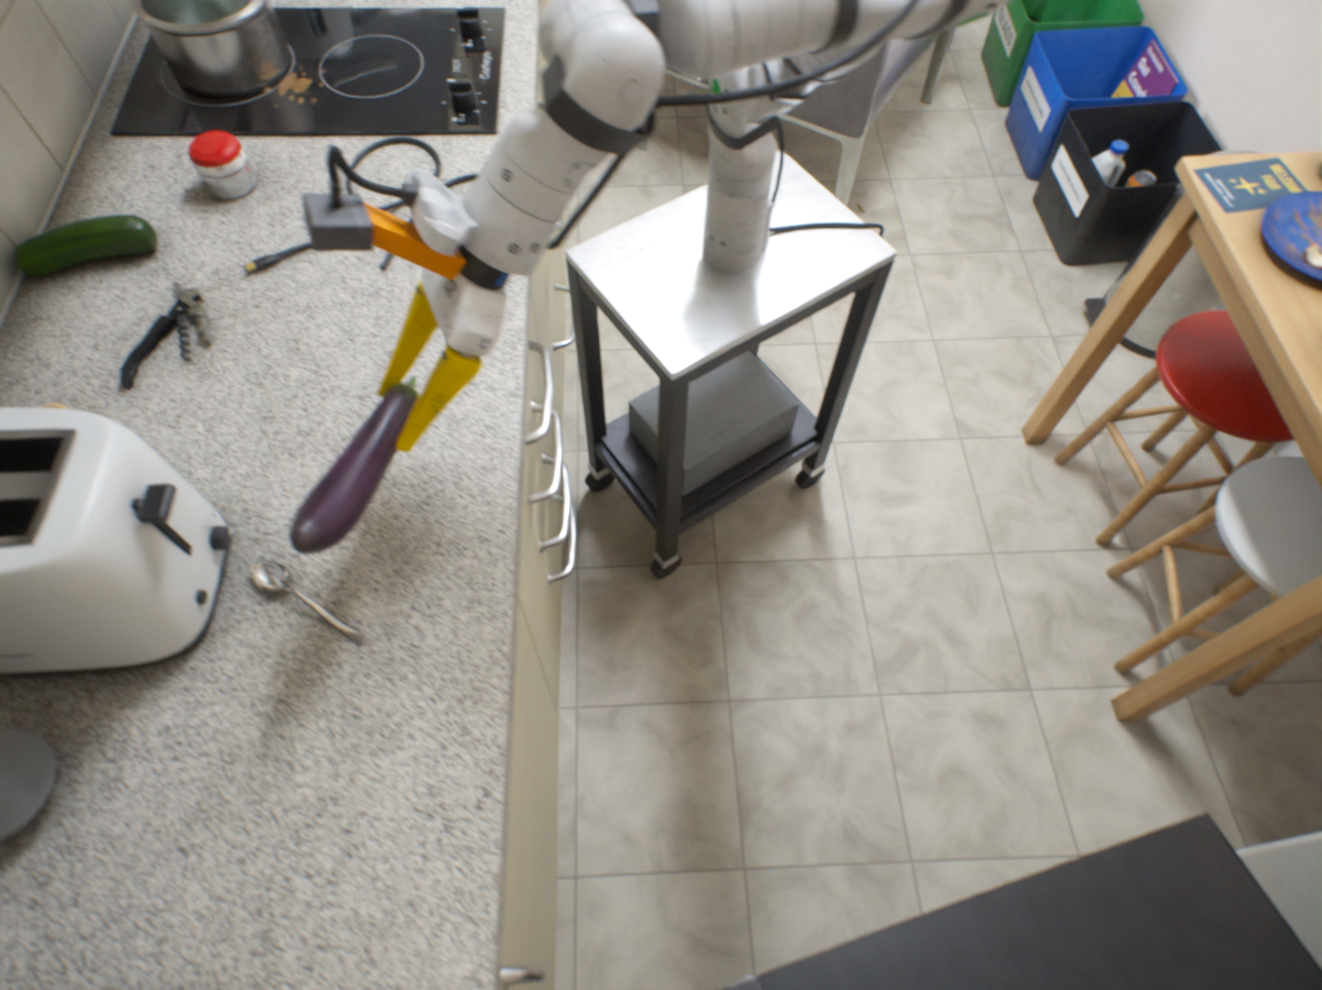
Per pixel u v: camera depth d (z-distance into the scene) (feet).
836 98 6.729
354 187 3.633
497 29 4.193
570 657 5.671
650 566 5.855
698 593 5.920
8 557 2.046
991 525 6.227
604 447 5.731
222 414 3.023
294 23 4.185
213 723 2.468
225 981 2.147
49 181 3.541
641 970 4.758
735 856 5.059
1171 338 5.244
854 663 5.675
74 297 3.291
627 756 5.345
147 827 2.326
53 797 2.364
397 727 2.466
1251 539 4.537
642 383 6.859
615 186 8.053
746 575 5.995
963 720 5.491
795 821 5.163
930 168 8.227
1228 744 5.444
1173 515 6.289
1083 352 5.735
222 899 2.238
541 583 4.231
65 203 3.550
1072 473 6.465
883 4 2.107
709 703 5.523
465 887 2.255
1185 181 4.562
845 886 4.986
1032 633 5.802
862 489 6.371
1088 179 7.033
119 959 2.171
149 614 2.342
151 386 3.081
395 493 2.866
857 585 5.966
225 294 3.312
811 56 2.859
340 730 2.460
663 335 4.055
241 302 3.293
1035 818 5.195
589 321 4.706
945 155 8.325
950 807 5.218
